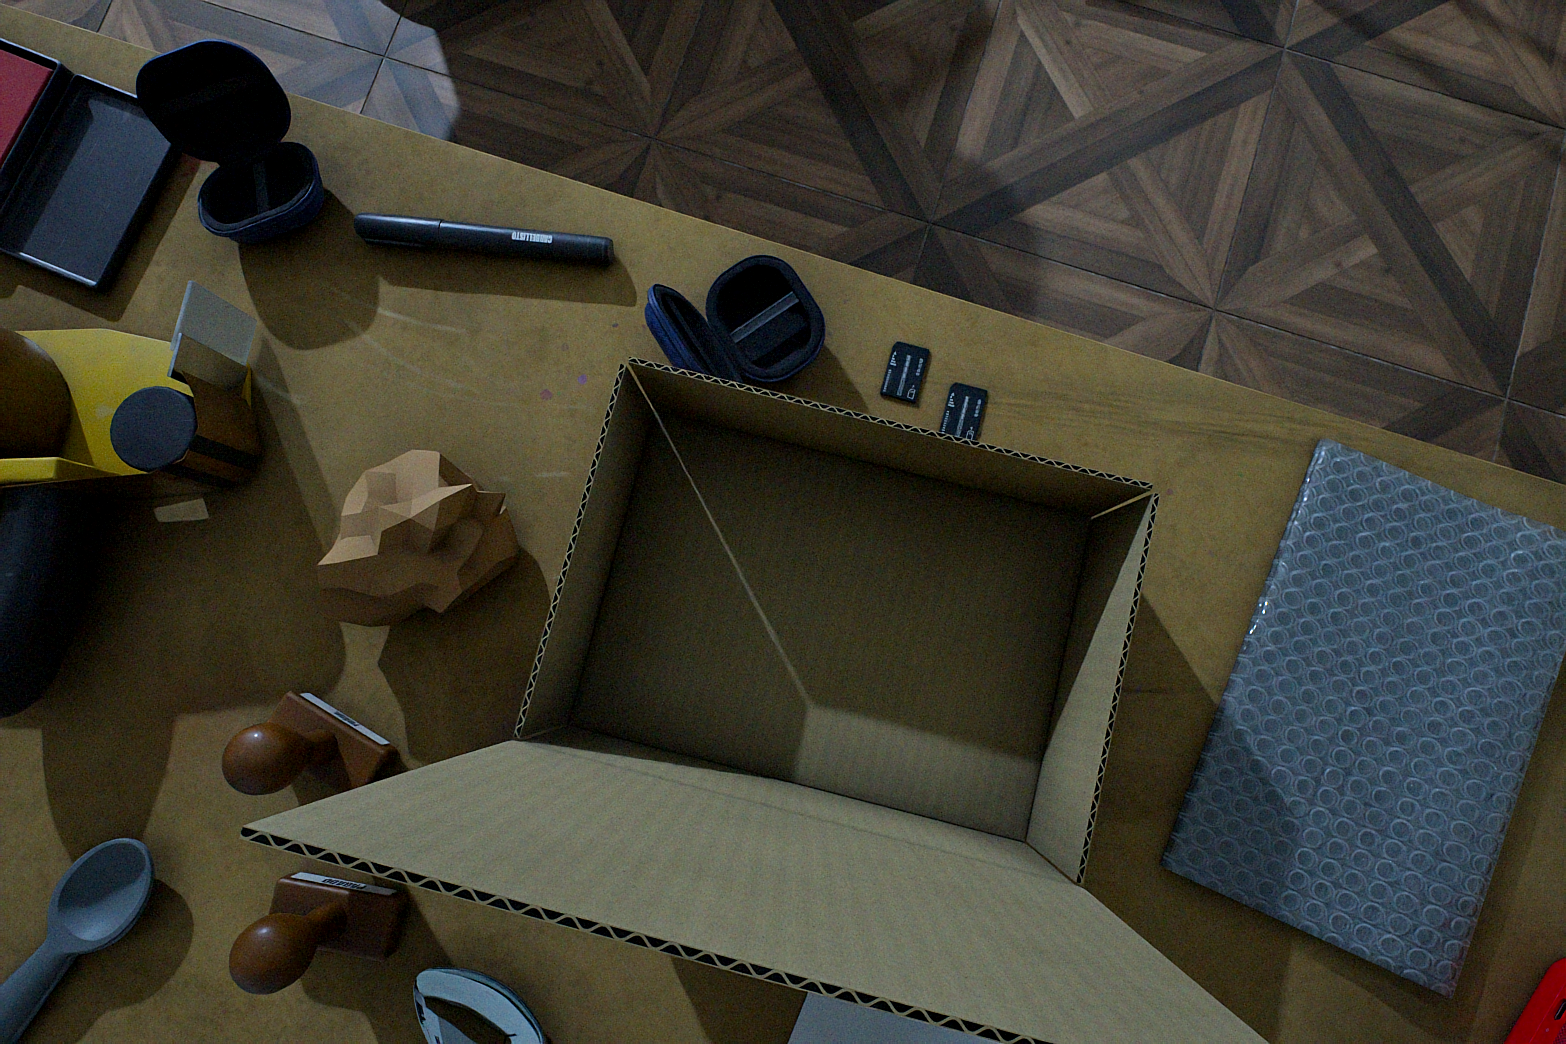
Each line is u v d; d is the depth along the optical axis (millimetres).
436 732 436
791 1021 417
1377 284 1354
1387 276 1356
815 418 391
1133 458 453
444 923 424
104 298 467
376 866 181
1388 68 1402
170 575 447
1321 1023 416
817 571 443
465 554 410
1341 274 1356
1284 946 421
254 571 447
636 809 284
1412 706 436
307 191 445
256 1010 419
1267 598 443
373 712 437
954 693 434
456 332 463
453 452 455
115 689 439
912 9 1419
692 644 438
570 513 450
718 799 338
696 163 1385
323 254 469
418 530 396
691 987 420
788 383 459
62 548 412
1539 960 420
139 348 459
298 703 421
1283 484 451
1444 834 427
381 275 468
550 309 465
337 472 454
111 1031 418
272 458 455
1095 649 393
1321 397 1331
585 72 1407
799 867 264
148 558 448
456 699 438
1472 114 1391
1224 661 439
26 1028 418
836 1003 417
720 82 1403
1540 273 1355
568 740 387
